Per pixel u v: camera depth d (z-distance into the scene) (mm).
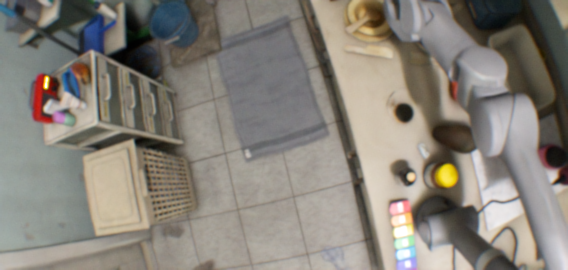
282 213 1582
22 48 1076
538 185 219
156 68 1811
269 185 1619
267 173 1631
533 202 217
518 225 572
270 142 1643
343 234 1498
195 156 1734
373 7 722
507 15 565
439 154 651
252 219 1612
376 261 1437
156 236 1720
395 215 632
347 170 1543
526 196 228
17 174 940
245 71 1731
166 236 1706
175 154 1767
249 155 1657
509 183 590
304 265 1516
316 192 1560
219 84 1765
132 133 1303
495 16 576
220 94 1754
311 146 1601
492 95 307
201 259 1640
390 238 649
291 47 1692
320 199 1551
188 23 1590
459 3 684
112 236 1393
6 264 736
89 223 1279
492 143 277
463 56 334
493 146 277
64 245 1064
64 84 1034
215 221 1654
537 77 564
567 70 509
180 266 1660
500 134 270
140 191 1180
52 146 1181
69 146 1238
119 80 1284
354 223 1494
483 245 365
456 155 641
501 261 302
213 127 1735
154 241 1719
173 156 1581
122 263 1502
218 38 1772
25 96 1067
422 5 412
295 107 1639
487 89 311
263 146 1648
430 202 629
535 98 593
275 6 1762
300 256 1528
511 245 568
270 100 1676
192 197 1646
